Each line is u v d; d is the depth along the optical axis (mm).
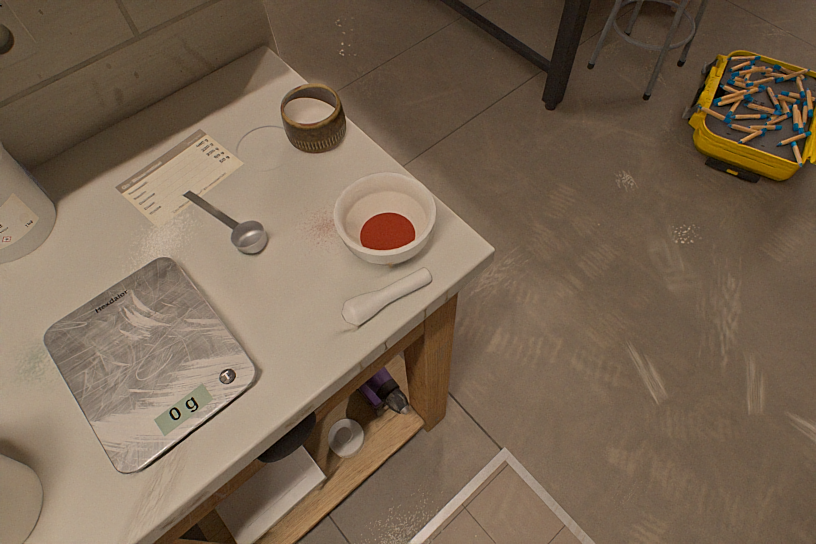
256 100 823
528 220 1797
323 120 720
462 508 1364
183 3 755
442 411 1387
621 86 2105
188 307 631
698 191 1850
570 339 1586
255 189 738
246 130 792
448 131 1996
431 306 664
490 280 1686
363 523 1348
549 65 1920
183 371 592
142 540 534
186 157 767
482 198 1843
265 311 647
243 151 772
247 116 806
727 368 1539
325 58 2200
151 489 549
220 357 600
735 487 1383
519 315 1626
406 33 2272
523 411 1483
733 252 1729
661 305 1638
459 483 1393
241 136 786
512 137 1979
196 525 1349
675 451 1428
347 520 1352
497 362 1553
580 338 1588
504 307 1639
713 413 1476
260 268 677
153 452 550
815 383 1515
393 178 664
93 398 578
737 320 1612
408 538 1331
